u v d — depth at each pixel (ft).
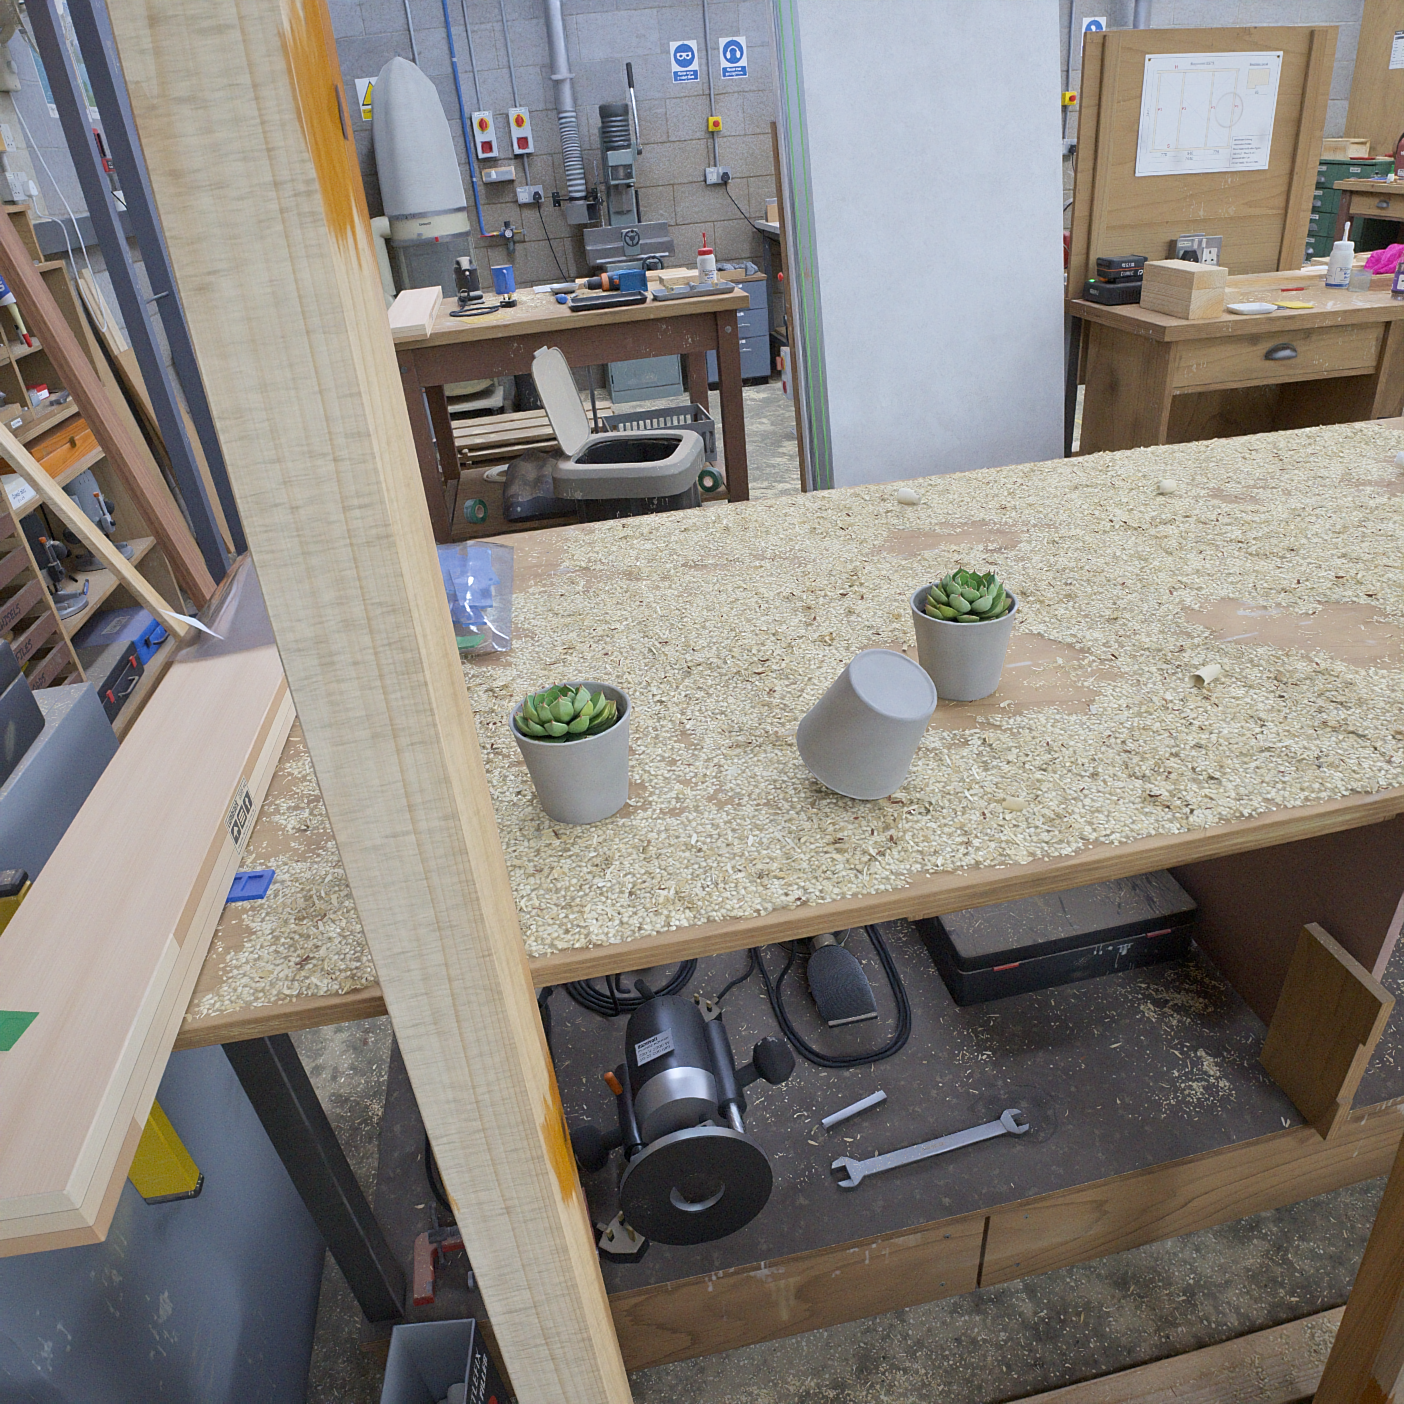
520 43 16.717
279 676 2.883
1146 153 8.396
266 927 2.152
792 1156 3.840
